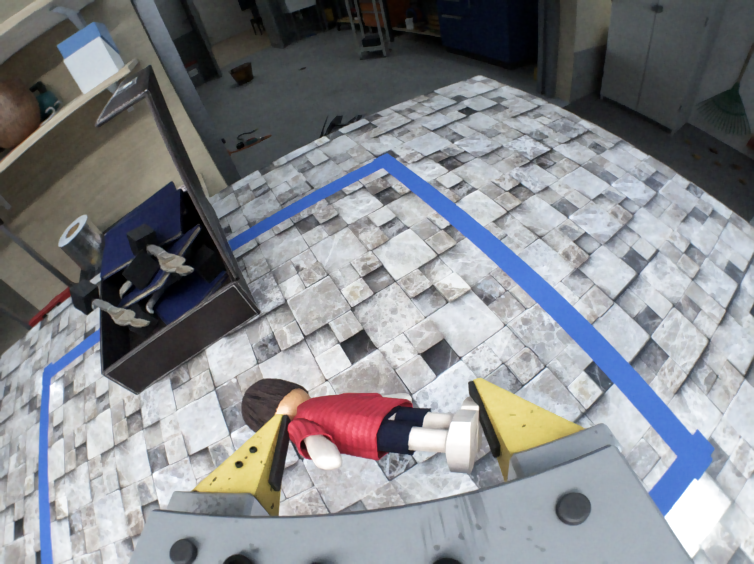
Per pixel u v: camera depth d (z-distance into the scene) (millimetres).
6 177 790
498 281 432
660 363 306
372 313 444
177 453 369
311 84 3409
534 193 515
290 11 4874
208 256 502
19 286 1033
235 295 435
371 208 568
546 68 2203
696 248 377
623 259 403
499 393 104
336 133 762
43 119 726
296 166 706
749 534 161
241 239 595
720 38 1270
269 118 3027
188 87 1153
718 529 178
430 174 594
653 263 386
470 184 557
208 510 74
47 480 356
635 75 1789
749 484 187
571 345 355
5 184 800
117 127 976
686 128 1832
